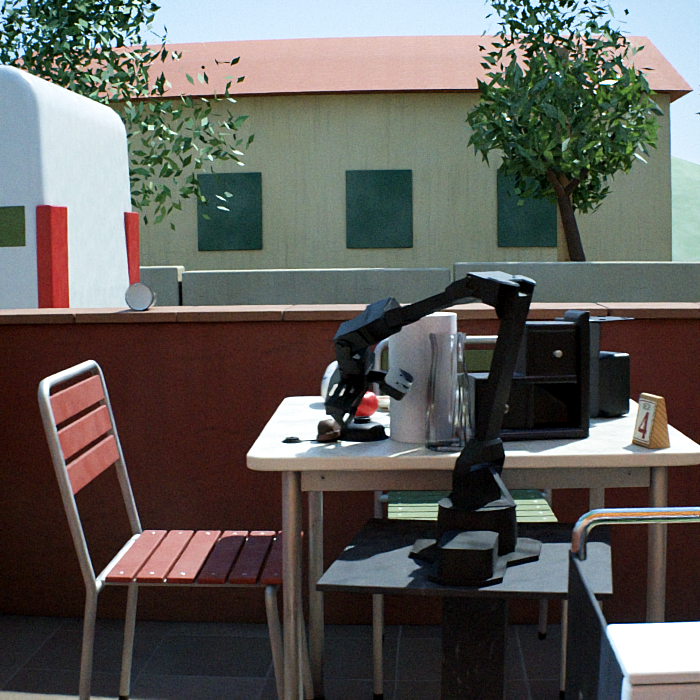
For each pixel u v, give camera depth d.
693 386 3.305
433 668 3.060
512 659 3.112
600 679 1.067
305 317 3.335
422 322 2.140
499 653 1.874
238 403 3.392
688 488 3.335
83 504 3.451
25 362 3.420
